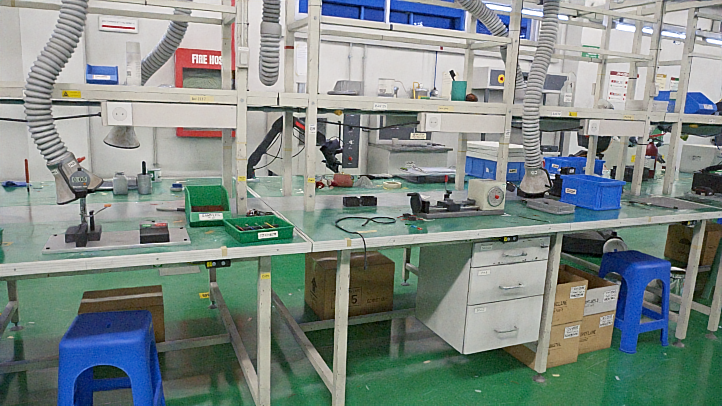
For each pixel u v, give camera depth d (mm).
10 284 2668
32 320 2845
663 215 2524
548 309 2378
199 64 4680
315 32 2121
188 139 4972
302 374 2428
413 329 2970
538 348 2440
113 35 4540
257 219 1927
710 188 3162
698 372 2588
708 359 2732
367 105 2281
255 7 4986
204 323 2923
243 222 1899
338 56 5421
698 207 2788
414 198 2257
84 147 4381
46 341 2616
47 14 4085
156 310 2614
